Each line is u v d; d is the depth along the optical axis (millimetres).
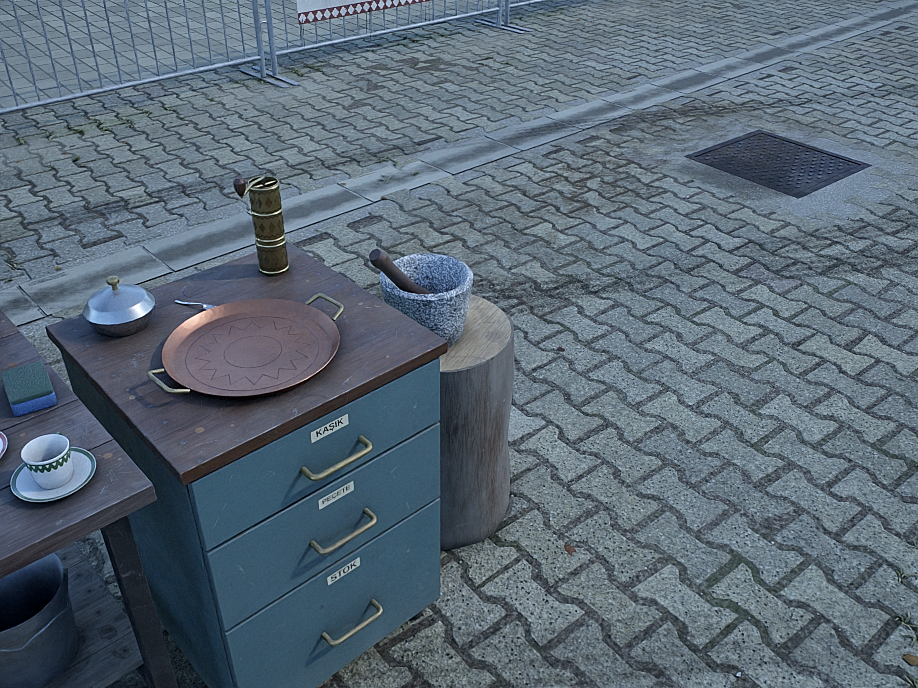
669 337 2934
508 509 2231
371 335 1513
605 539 2145
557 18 6945
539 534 2157
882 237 3604
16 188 3954
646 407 2602
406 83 5401
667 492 2291
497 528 2176
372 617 1659
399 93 5223
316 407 1341
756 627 1927
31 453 1173
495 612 1952
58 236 3543
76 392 1595
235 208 3804
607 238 3574
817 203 3898
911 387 2702
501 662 1841
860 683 1806
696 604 1977
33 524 1121
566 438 2479
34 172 4116
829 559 2097
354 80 5445
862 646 1886
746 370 2775
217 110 4917
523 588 2011
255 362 1435
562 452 2423
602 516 2213
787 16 7082
